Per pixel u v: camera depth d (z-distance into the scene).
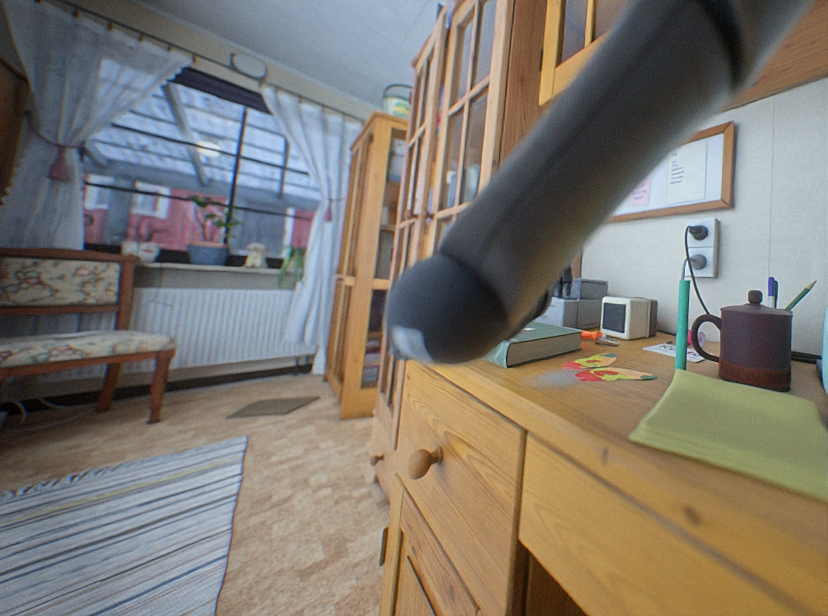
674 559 0.153
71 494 0.896
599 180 0.123
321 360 2.053
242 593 0.661
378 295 1.668
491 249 0.128
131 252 1.507
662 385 0.300
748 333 0.309
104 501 0.877
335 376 1.641
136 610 0.612
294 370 2.030
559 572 0.205
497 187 0.123
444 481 0.332
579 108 0.114
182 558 0.725
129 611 0.610
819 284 0.503
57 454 1.076
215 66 1.746
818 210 0.514
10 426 1.219
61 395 1.396
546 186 0.119
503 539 0.250
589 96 0.113
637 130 0.117
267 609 0.633
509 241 0.124
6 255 1.175
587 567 0.189
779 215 0.553
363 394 1.493
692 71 0.112
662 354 0.443
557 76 0.620
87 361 1.161
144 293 1.529
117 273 1.399
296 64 1.957
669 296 0.687
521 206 0.120
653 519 0.162
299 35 1.710
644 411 0.233
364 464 1.128
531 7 0.710
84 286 1.316
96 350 1.173
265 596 0.658
